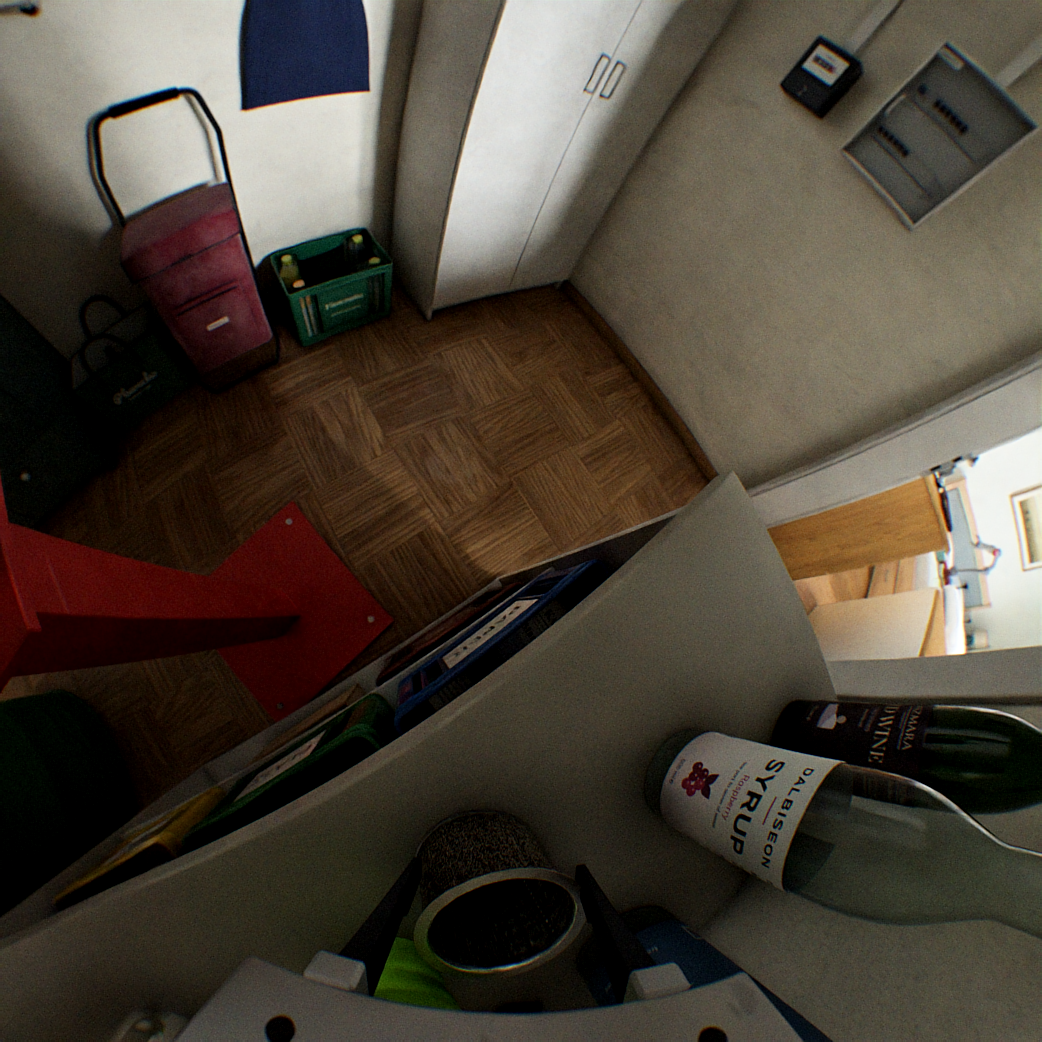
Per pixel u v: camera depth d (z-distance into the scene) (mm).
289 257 895
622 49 399
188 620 339
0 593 61
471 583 1069
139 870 194
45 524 566
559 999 99
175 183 416
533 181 840
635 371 1548
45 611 110
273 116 438
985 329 331
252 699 760
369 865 117
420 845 127
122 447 769
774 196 648
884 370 676
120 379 628
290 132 518
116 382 620
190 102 253
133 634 237
